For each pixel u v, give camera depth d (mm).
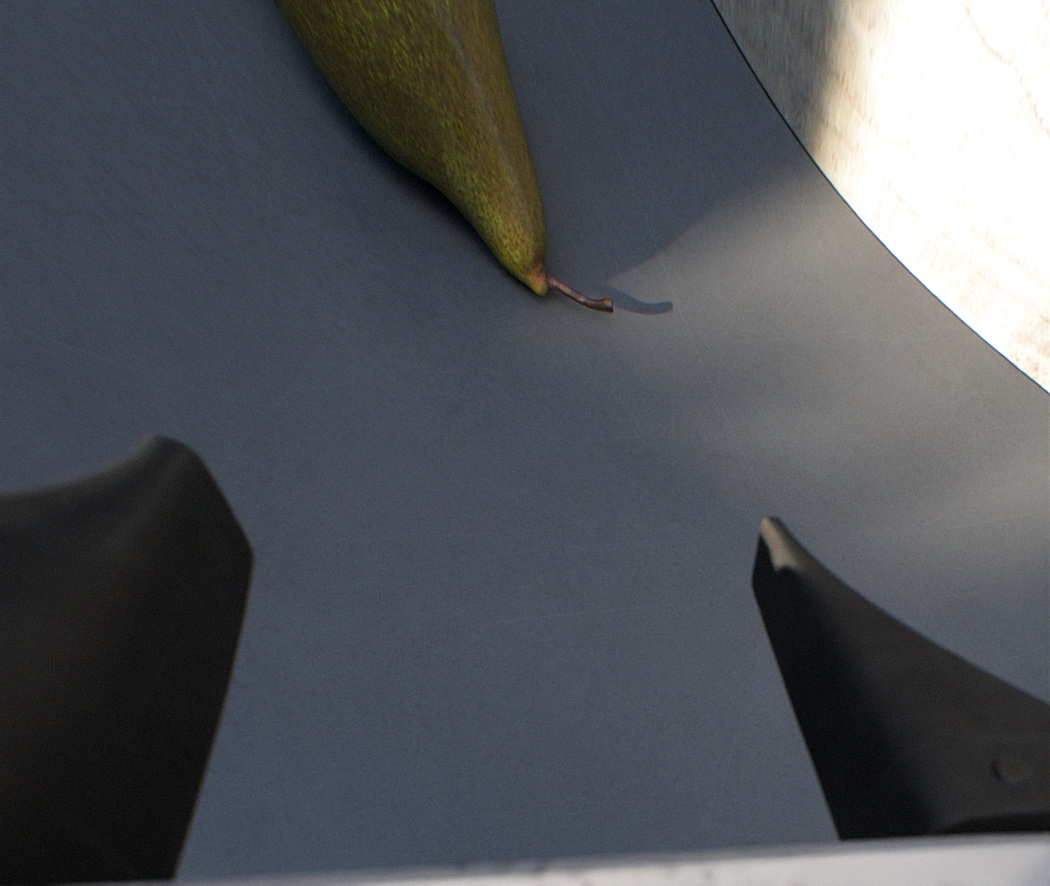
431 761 303
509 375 357
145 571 88
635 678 338
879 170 432
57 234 315
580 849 311
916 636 105
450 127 333
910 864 65
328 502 317
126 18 341
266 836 279
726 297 408
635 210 400
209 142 339
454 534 330
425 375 344
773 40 429
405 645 311
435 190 366
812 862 63
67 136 324
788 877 62
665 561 358
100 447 299
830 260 435
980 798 81
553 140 392
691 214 411
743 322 408
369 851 287
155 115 335
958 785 83
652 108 414
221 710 99
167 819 83
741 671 355
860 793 96
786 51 428
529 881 57
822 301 428
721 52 433
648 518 361
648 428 374
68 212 318
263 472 312
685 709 342
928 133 417
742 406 394
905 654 100
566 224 385
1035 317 442
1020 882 66
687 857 63
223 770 280
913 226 439
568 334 372
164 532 94
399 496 327
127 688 80
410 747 302
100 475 95
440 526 329
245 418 316
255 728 287
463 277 361
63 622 77
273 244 337
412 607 316
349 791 291
